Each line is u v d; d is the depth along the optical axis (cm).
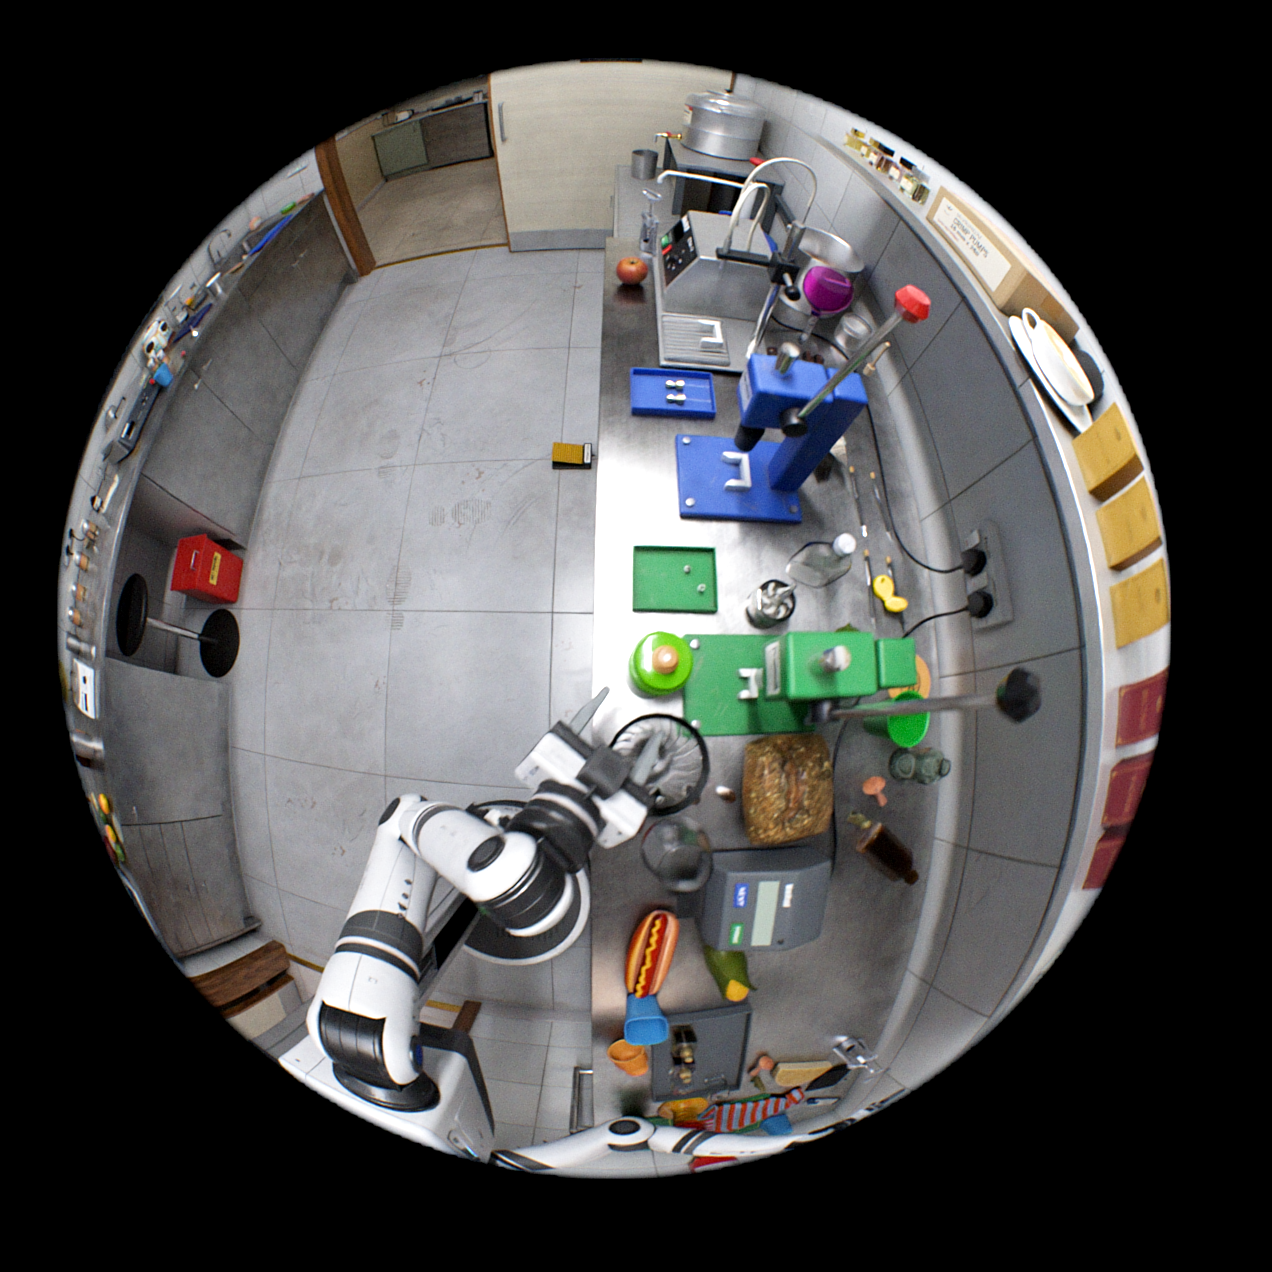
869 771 67.5
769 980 59.9
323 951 131.9
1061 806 35.2
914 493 78.2
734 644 69.1
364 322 191.8
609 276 86.9
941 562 71.0
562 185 156.5
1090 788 19.6
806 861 56.3
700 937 61.8
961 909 51.0
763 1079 53.7
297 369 178.0
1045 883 32.5
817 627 72.1
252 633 158.1
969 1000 35.2
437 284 197.2
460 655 159.4
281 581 162.8
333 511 169.2
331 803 146.5
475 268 199.9
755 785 61.1
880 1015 56.5
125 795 68.6
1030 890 35.5
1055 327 23.7
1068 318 19.3
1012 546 51.5
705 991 59.5
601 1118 50.8
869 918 62.1
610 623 71.3
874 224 65.5
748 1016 56.7
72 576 64.5
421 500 170.6
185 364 87.1
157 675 100.7
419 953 36.4
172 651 151.7
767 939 50.9
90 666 64.0
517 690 157.6
